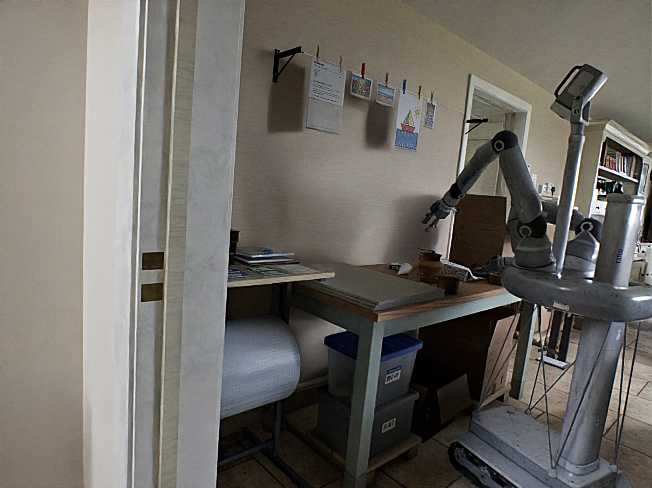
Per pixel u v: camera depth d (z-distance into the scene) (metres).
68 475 1.036
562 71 3.129
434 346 2.534
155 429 0.746
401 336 1.936
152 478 0.757
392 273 2.210
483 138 3.718
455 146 2.850
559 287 1.409
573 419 1.461
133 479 0.734
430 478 1.768
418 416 2.028
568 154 1.622
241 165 1.782
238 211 1.809
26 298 0.917
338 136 2.123
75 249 0.967
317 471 1.750
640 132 5.023
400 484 1.717
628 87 3.338
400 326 1.616
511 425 1.837
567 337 3.199
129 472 0.732
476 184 3.800
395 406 1.779
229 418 1.936
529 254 1.550
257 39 1.733
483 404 2.325
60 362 0.984
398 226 2.572
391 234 2.539
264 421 2.012
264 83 1.790
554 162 4.065
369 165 2.310
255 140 1.807
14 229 0.882
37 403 0.964
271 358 1.476
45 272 0.934
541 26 2.391
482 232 2.380
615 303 1.341
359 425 1.532
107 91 0.797
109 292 0.815
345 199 2.229
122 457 0.737
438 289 1.759
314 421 1.985
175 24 0.655
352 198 2.263
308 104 1.778
